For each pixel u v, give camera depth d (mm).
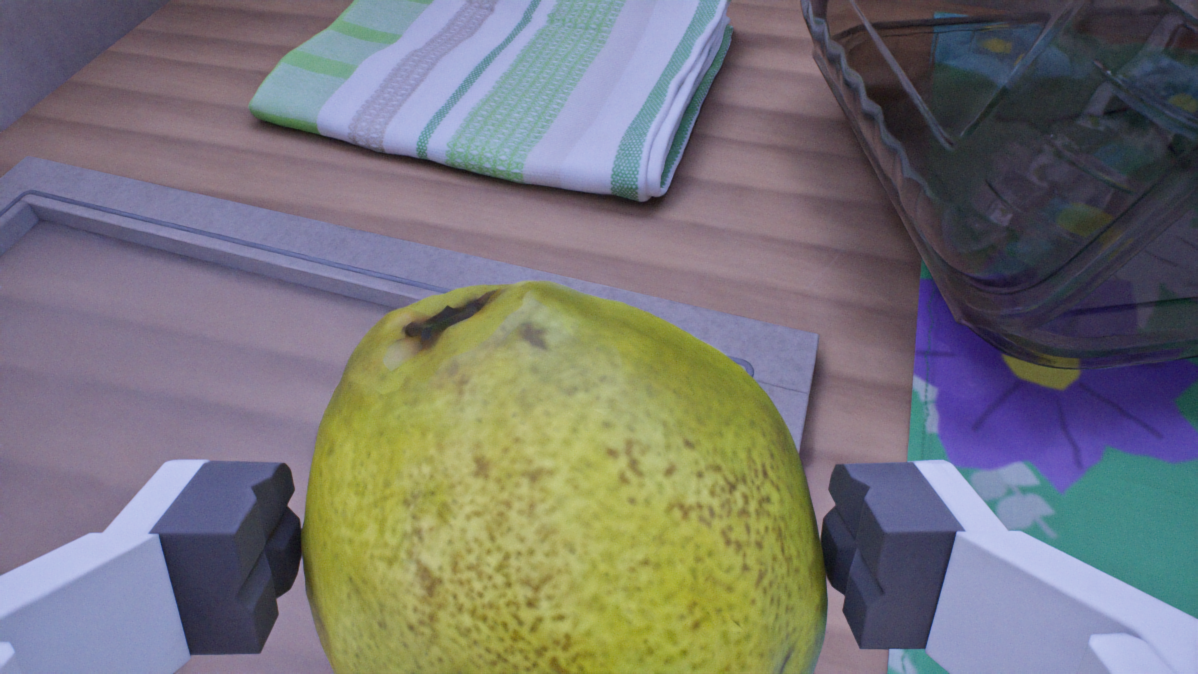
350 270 320
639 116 363
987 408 284
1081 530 252
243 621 86
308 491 93
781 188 365
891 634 90
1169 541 249
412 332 91
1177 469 265
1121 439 274
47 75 504
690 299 322
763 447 86
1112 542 249
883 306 317
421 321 95
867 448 275
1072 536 251
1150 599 72
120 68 447
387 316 97
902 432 279
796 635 86
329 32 433
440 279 316
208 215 345
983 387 290
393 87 395
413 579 78
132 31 474
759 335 294
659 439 78
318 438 92
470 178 375
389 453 81
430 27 442
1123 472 265
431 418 80
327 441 89
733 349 290
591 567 73
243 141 398
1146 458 269
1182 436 274
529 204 362
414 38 434
